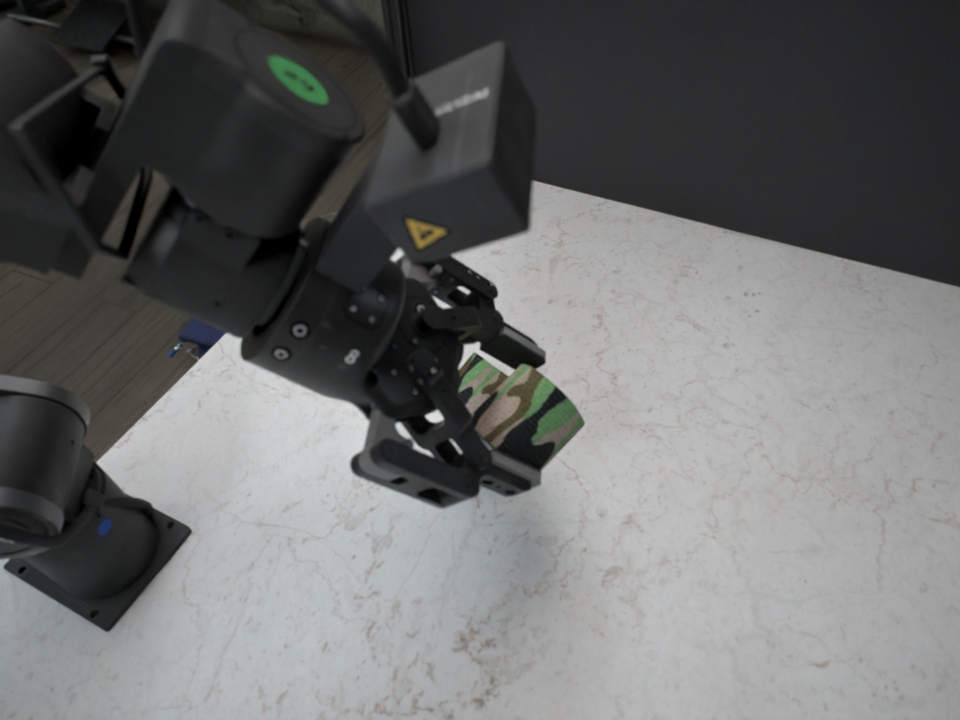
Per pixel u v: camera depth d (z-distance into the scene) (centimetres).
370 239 24.7
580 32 60.1
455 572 44.5
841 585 43.2
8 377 36.7
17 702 40.1
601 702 39.1
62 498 35.9
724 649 40.8
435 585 44.0
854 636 41.1
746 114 58.6
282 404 54.4
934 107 51.8
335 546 46.0
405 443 29.4
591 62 61.6
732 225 67.1
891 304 59.9
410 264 35.4
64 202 21.3
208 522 47.6
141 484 49.8
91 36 279.7
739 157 61.7
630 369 55.8
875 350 56.4
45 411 36.7
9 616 43.6
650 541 45.6
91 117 25.6
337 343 27.7
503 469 33.6
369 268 26.2
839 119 55.5
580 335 58.6
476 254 66.3
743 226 66.6
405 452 29.2
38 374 167.2
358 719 38.9
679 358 56.4
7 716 39.6
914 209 57.9
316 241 28.0
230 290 26.1
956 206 56.2
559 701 39.2
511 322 59.9
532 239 67.6
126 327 177.3
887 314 59.1
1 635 42.8
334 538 46.4
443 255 22.1
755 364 55.8
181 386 56.0
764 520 46.4
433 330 32.8
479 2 62.4
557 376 55.5
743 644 41.0
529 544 45.7
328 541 46.3
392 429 30.2
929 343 56.7
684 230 67.8
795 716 38.3
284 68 23.1
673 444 50.7
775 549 45.0
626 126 64.6
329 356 27.9
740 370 55.4
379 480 30.0
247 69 21.2
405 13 66.1
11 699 40.2
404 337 32.0
